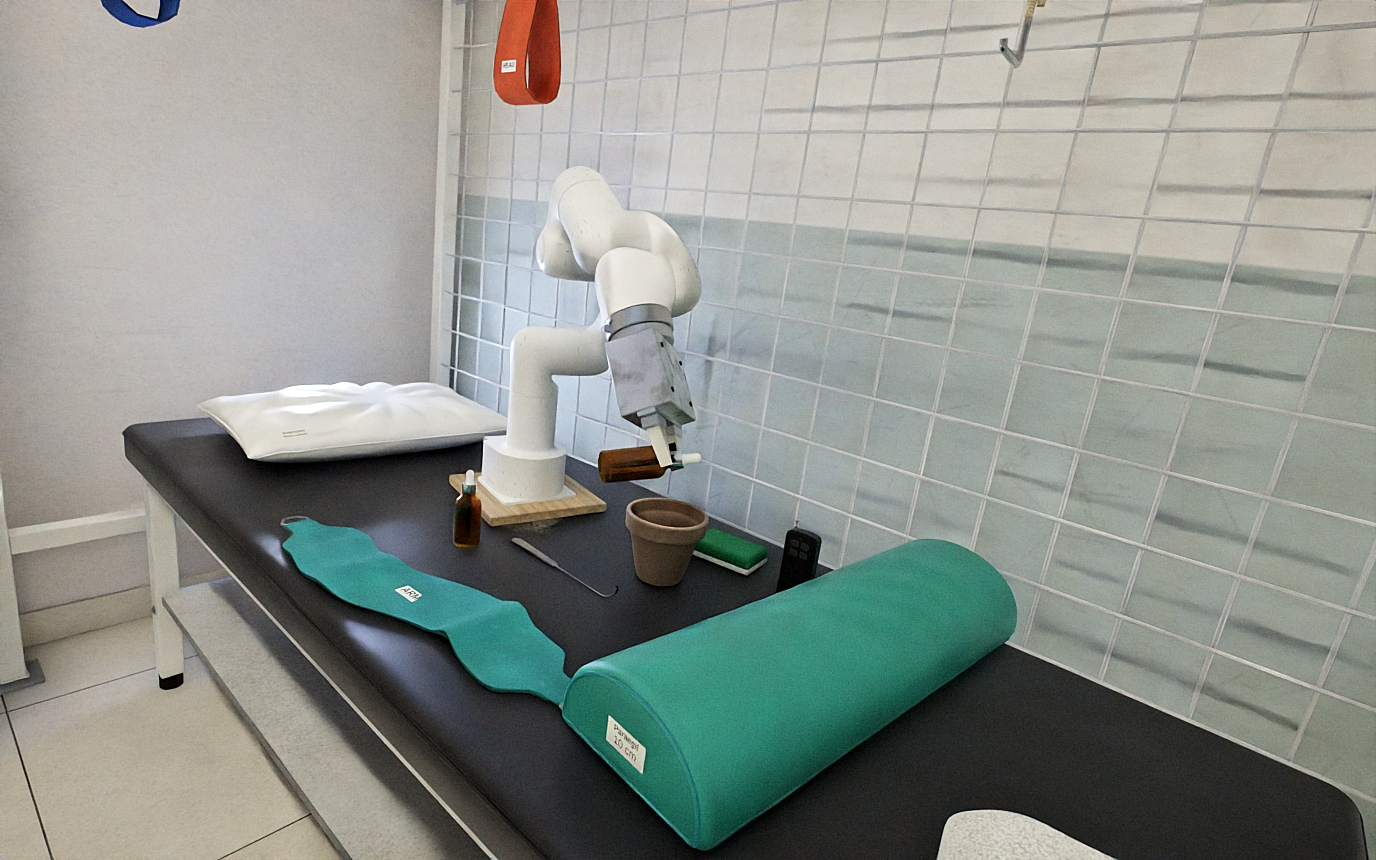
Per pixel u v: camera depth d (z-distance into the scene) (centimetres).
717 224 134.8
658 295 78.2
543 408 113.8
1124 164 91.2
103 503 155.1
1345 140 77.7
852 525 123.0
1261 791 70.0
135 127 142.6
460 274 182.7
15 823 110.3
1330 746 84.3
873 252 114.9
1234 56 83.0
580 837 54.3
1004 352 103.4
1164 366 90.8
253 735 134.6
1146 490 93.7
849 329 111.6
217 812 117.0
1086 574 99.6
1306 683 79.8
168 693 142.7
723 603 93.9
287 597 84.0
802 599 77.1
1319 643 83.9
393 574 88.2
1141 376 92.6
